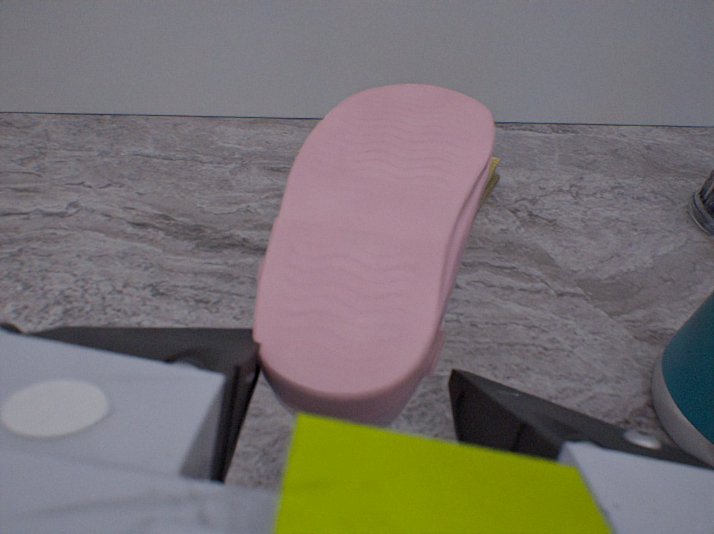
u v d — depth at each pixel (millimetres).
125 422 59
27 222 305
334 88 393
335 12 353
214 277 286
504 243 324
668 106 430
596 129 432
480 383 123
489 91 406
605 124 439
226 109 397
